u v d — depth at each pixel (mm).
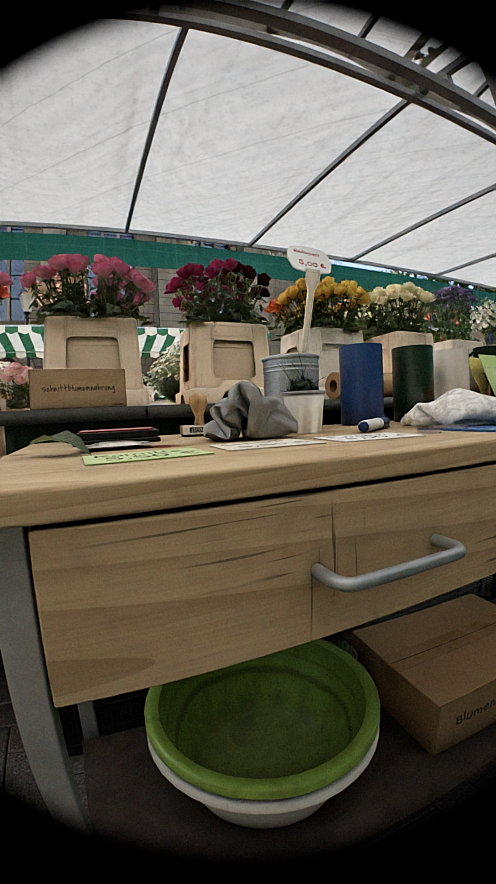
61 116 1699
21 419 742
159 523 225
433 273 4476
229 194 2624
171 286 1203
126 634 219
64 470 263
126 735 595
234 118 1843
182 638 232
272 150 2128
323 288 1264
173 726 505
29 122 1698
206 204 2758
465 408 498
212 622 239
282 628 259
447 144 2022
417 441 358
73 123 1767
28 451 445
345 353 722
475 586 1362
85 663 210
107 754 551
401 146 2076
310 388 552
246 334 1206
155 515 225
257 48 1390
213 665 240
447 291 1665
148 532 222
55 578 203
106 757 545
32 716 220
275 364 645
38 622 227
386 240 3470
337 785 371
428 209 2861
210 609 238
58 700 203
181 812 447
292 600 261
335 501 273
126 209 2782
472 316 1923
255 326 1220
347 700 533
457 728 523
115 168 2231
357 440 386
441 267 4246
